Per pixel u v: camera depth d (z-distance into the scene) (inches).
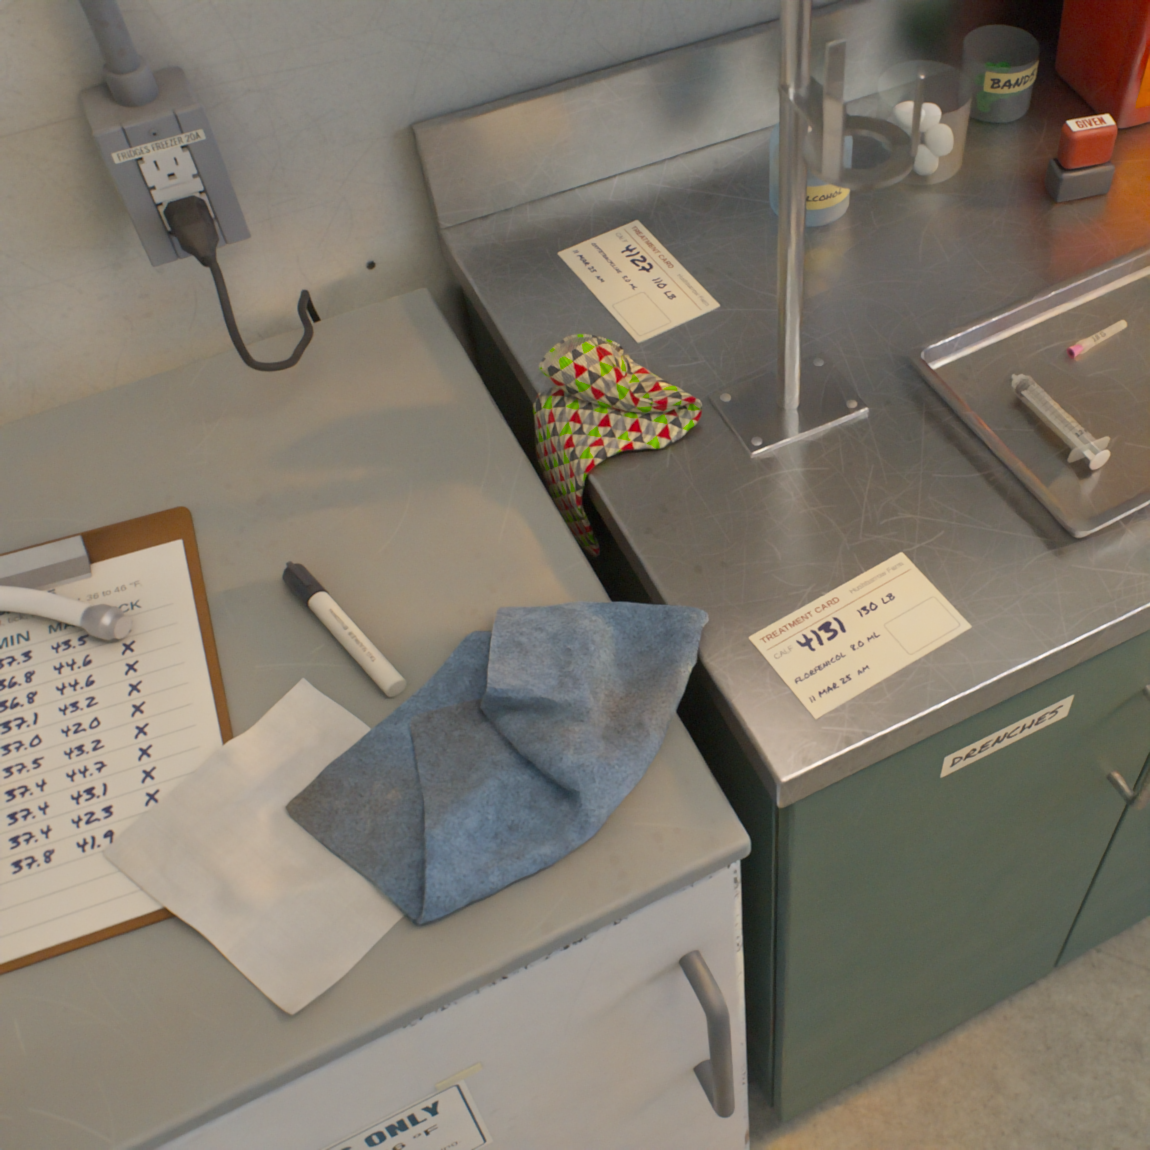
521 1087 38.70
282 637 37.20
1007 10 51.69
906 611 37.25
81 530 39.22
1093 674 39.47
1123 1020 66.27
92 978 31.50
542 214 46.89
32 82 37.06
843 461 40.51
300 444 41.35
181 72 38.37
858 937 46.06
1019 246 46.46
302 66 40.43
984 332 43.16
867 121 32.00
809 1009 49.15
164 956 31.85
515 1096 38.98
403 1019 31.46
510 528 39.62
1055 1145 62.75
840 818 37.89
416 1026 32.47
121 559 38.43
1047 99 51.52
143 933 32.17
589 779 33.52
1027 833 46.99
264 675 36.47
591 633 36.25
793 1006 47.98
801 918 42.05
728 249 46.03
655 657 36.28
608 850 33.69
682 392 41.05
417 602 37.99
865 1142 62.64
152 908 32.36
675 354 43.01
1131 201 48.03
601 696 35.61
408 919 32.52
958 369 42.73
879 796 38.14
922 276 45.44
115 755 34.75
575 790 33.50
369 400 42.50
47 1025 30.84
